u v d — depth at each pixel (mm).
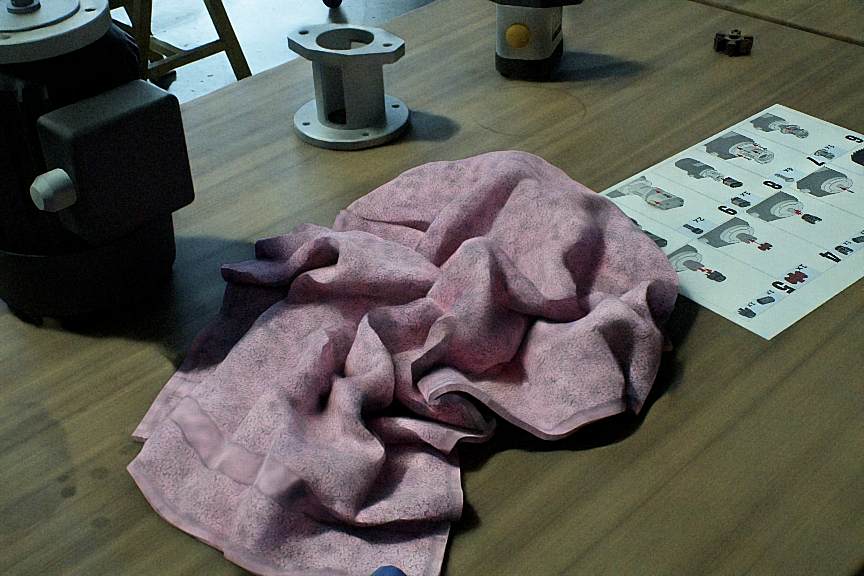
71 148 693
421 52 1190
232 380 731
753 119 1034
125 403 739
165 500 657
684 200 921
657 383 735
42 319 816
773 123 1026
